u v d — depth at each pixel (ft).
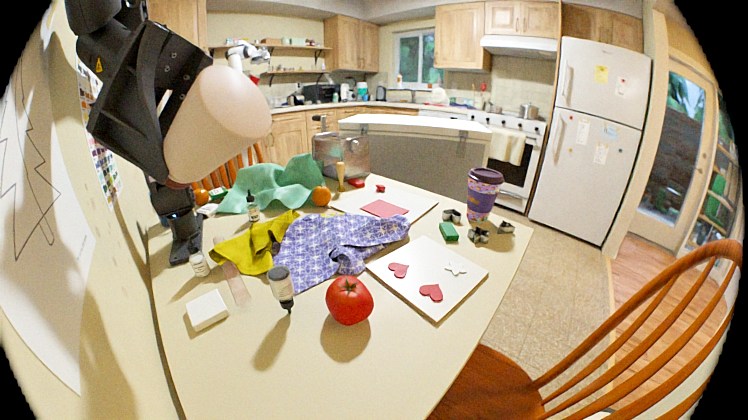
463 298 1.085
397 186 2.379
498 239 1.540
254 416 0.621
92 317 0.410
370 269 1.274
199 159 0.466
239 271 1.273
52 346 0.192
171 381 0.755
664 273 0.703
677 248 4.323
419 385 0.741
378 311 1.053
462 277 1.200
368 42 9.837
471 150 4.369
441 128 4.317
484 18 6.016
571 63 4.128
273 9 6.919
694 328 0.353
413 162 4.806
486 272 1.223
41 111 0.281
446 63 7.690
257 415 0.625
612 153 4.206
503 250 1.429
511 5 5.195
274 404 0.668
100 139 0.384
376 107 9.737
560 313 3.589
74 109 0.562
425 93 9.879
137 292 0.923
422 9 7.397
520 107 6.797
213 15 5.866
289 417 0.633
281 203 2.055
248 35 7.090
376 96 10.954
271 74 8.353
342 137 2.661
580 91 4.269
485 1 5.667
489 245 1.482
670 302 2.998
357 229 1.504
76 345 0.277
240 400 0.663
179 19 4.117
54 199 0.365
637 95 3.183
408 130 4.505
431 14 7.867
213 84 0.392
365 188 2.333
